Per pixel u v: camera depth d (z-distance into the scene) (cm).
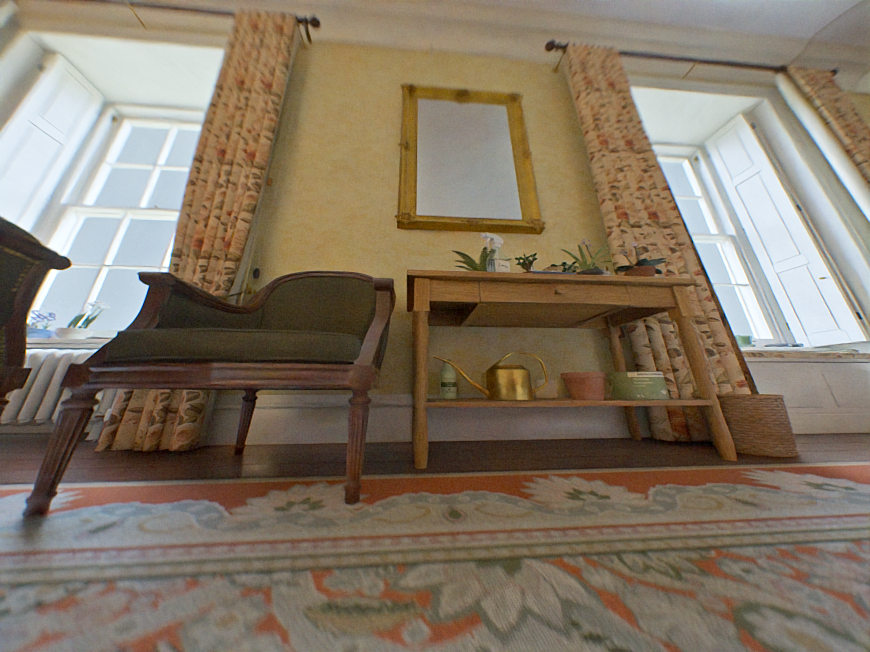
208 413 98.1
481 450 91.9
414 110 169.5
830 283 166.9
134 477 64.4
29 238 51.5
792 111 200.9
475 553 33.3
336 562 31.7
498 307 95.7
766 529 38.8
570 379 89.1
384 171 155.3
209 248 112.6
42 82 168.0
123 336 51.9
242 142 133.1
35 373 114.4
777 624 23.1
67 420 48.0
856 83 222.3
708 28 194.5
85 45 173.2
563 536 37.1
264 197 143.0
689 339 89.6
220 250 115.5
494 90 186.6
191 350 50.0
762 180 200.9
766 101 206.3
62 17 175.9
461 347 124.8
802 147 191.0
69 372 50.1
